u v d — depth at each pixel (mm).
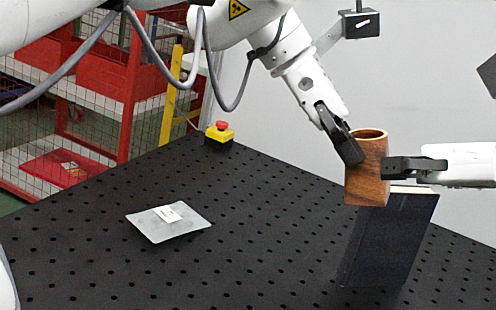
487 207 1416
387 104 1469
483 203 1418
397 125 1471
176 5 2451
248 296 1047
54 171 2576
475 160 604
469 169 609
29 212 1151
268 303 1040
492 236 1430
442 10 1340
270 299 1052
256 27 639
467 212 1444
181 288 1028
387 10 1402
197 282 1054
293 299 1067
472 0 1302
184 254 1128
